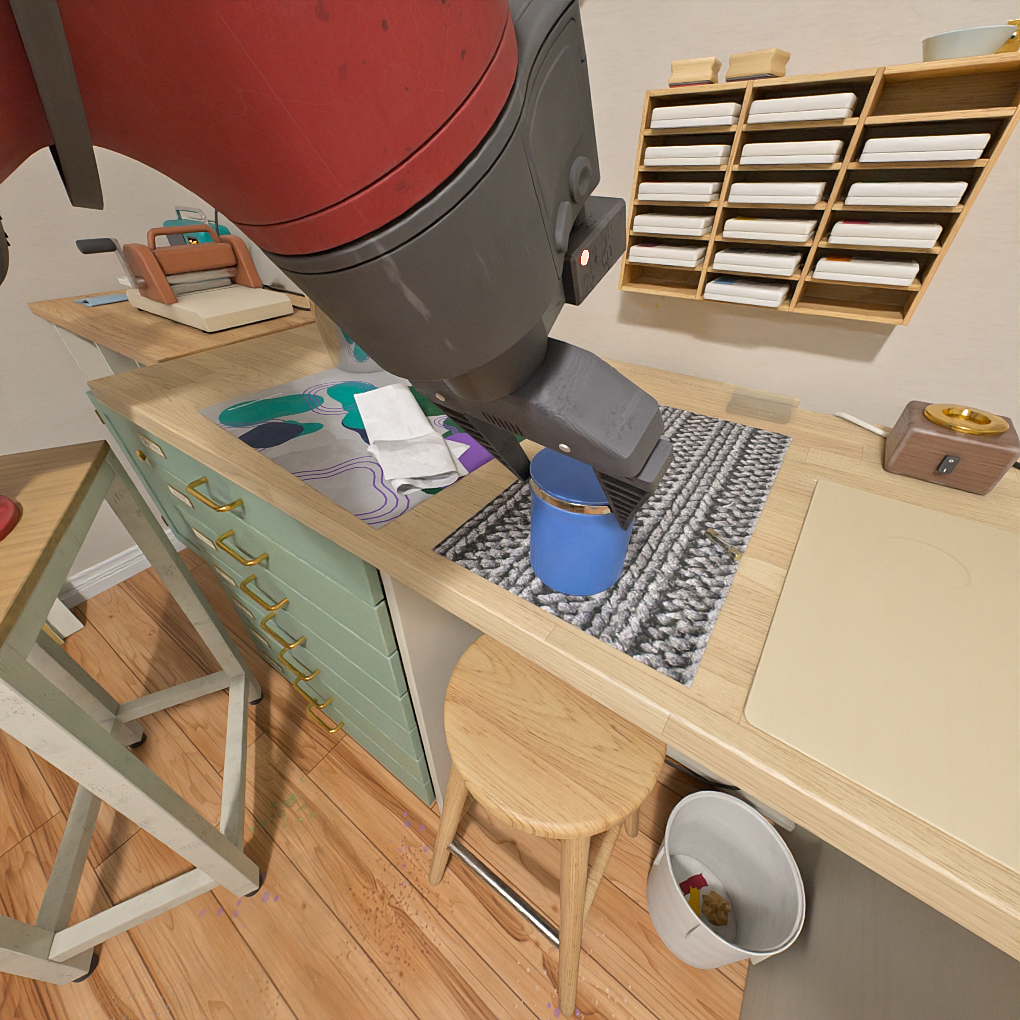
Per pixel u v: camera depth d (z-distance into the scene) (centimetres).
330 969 80.4
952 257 53.4
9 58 6.3
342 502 46.9
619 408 17.8
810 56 52.0
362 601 54.7
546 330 19.7
